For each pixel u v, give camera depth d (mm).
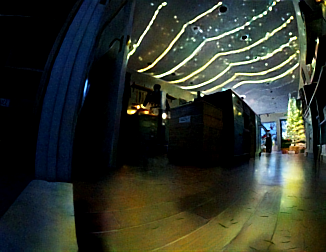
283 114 4460
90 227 206
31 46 562
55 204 256
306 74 1110
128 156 1578
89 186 443
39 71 524
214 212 265
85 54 499
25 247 99
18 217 157
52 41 750
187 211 292
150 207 324
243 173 681
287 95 2855
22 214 172
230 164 1135
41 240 127
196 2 1345
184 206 325
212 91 4487
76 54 471
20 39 664
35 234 135
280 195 239
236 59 2378
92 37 517
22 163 520
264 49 1664
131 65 3626
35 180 368
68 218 217
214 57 2589
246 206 254
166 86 4369
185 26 1922
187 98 4813
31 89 767
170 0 1435
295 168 516
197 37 2124
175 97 4509
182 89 4736
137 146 2865
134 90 3765
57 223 187
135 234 200
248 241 119
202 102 1098
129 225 231
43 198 266
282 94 2960
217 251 124
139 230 214
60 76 449
